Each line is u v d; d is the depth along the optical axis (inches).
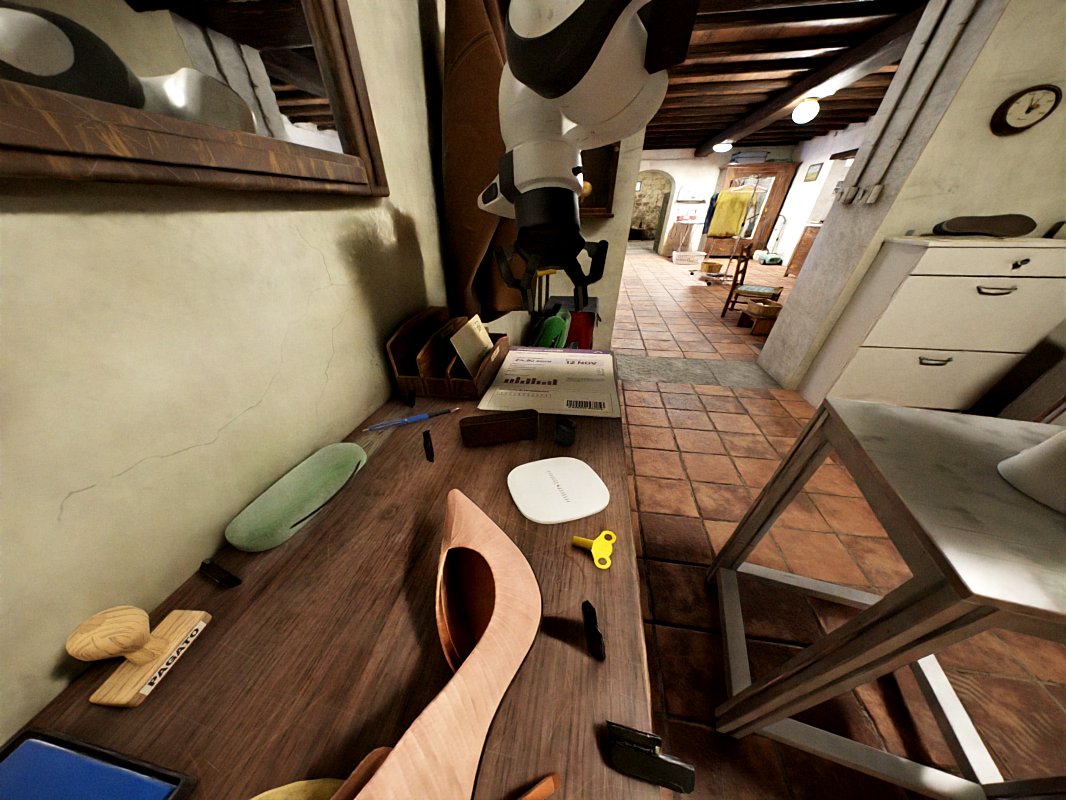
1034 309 55.40
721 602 33.35
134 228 9.73
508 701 8.93
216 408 12.47
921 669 28.09
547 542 13.19
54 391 8.57
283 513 12.93
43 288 8.23
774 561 41.76
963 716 25.41
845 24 92.63
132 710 8.81
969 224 52.67
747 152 249.00
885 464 17.47
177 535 11.64
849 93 142.72
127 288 9.73
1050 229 56.11
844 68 103.63
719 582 35.17
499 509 14.66
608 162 59.13
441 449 18.37
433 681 9.32
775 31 96.06
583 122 14.40
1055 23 43.70
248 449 13.86
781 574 35.36
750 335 116.19
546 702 8.90
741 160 252.03
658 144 250.26
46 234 8.19
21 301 7.93
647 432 66.06
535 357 29.36
